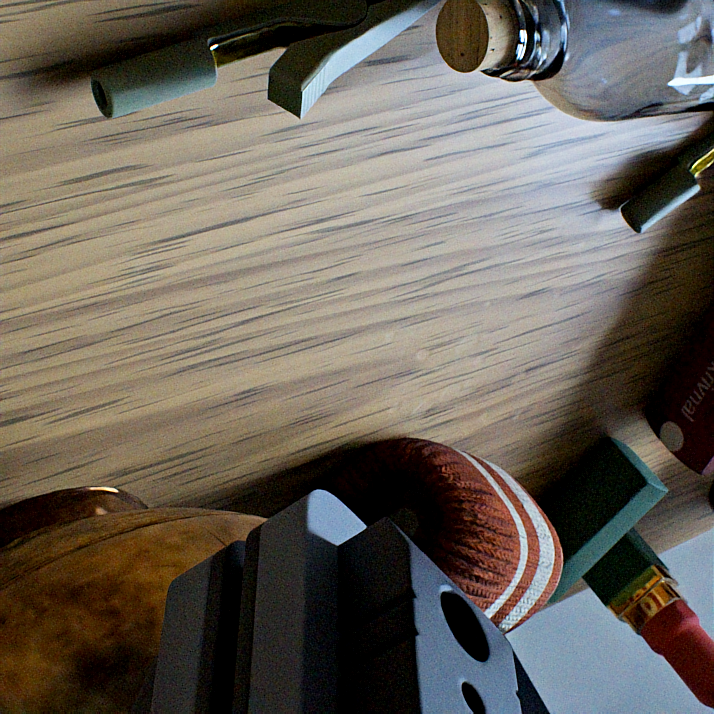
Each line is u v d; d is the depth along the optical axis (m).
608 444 0.486
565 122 0.337
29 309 0.279
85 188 0.264
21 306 0.277
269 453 0.371
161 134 0.265
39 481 0.323
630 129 0.355
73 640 0.260
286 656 0.099
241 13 0.254
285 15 0.255
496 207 0.347
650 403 0.489
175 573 0.274
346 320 0.346
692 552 0.669
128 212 0.275
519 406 0.434
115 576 0.272
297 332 0.338
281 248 0.311
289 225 0.307
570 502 0.487
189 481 0.359
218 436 0.352
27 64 0.235
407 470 0.387
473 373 0.402
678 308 0.448
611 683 0.605
